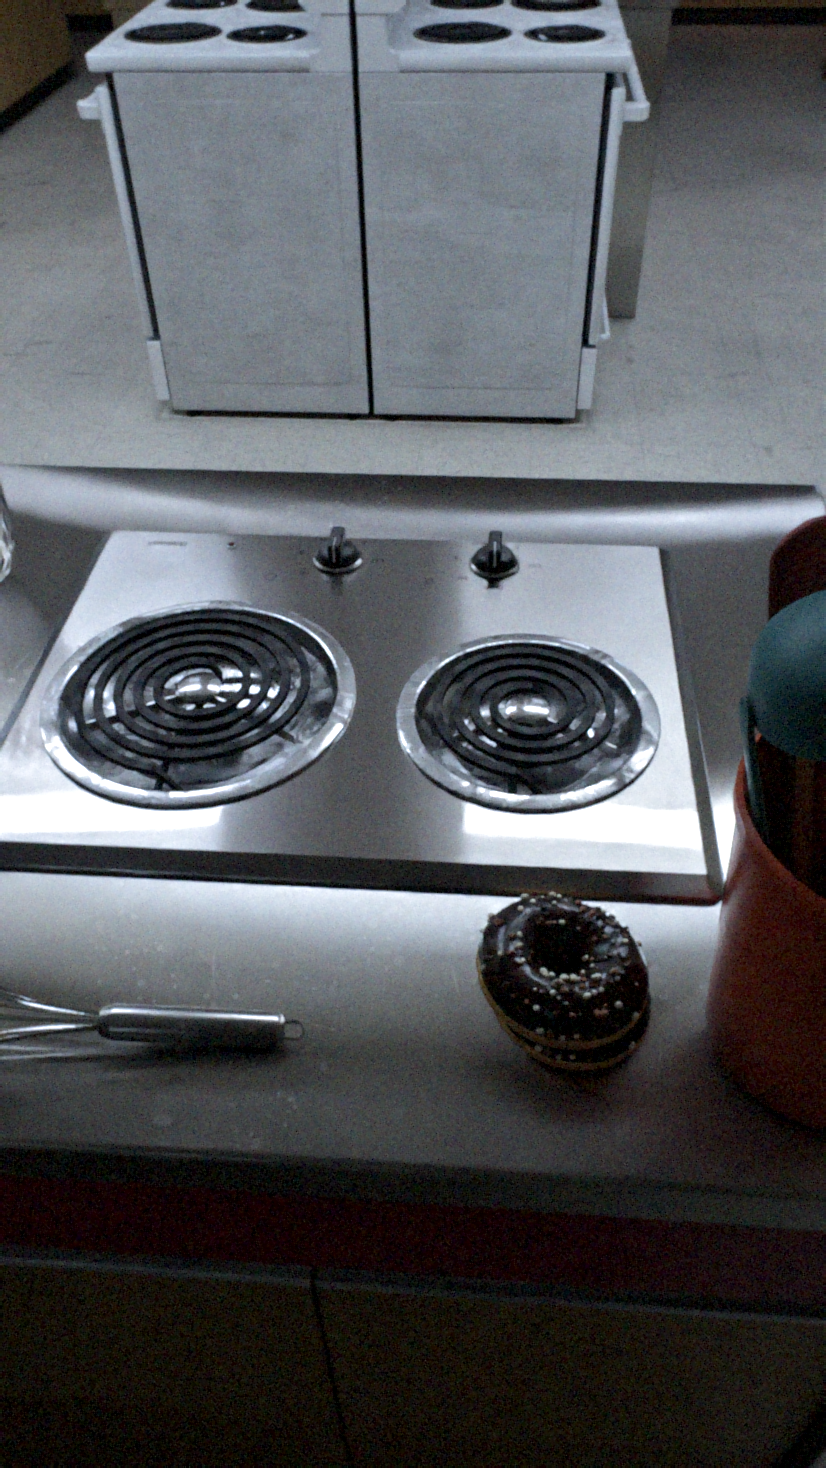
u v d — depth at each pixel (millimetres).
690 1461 976
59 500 1085
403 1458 1039
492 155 2635
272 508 1068
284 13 2844
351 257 2825
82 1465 1149
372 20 2467
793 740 441
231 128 2638
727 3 6910
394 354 2993
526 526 1038
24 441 3081
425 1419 950
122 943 691
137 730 799
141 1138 596
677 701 832
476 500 1074
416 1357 843
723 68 6160
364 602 931
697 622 925
